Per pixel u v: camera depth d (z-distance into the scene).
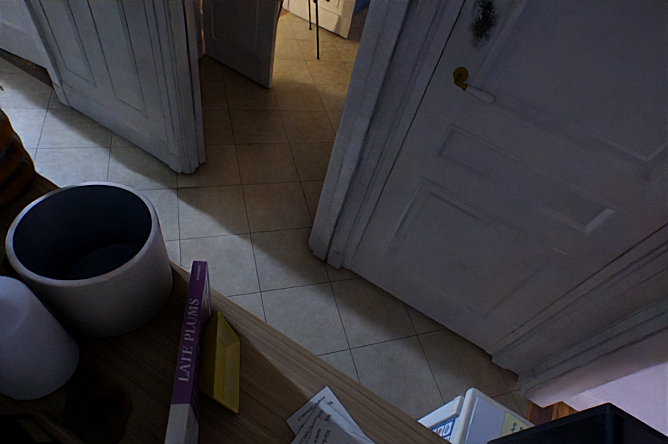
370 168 1.366
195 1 2.440
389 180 1.381
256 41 2.472
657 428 1.510
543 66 0.920
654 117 0.878
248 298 1.661
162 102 1.714
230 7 2.405
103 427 0.379
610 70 0.862
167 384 0.414
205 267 0.396
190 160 1.965
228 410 0.411
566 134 0.996
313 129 2.488
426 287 1.659
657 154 0.926
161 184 1.948
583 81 0.900
